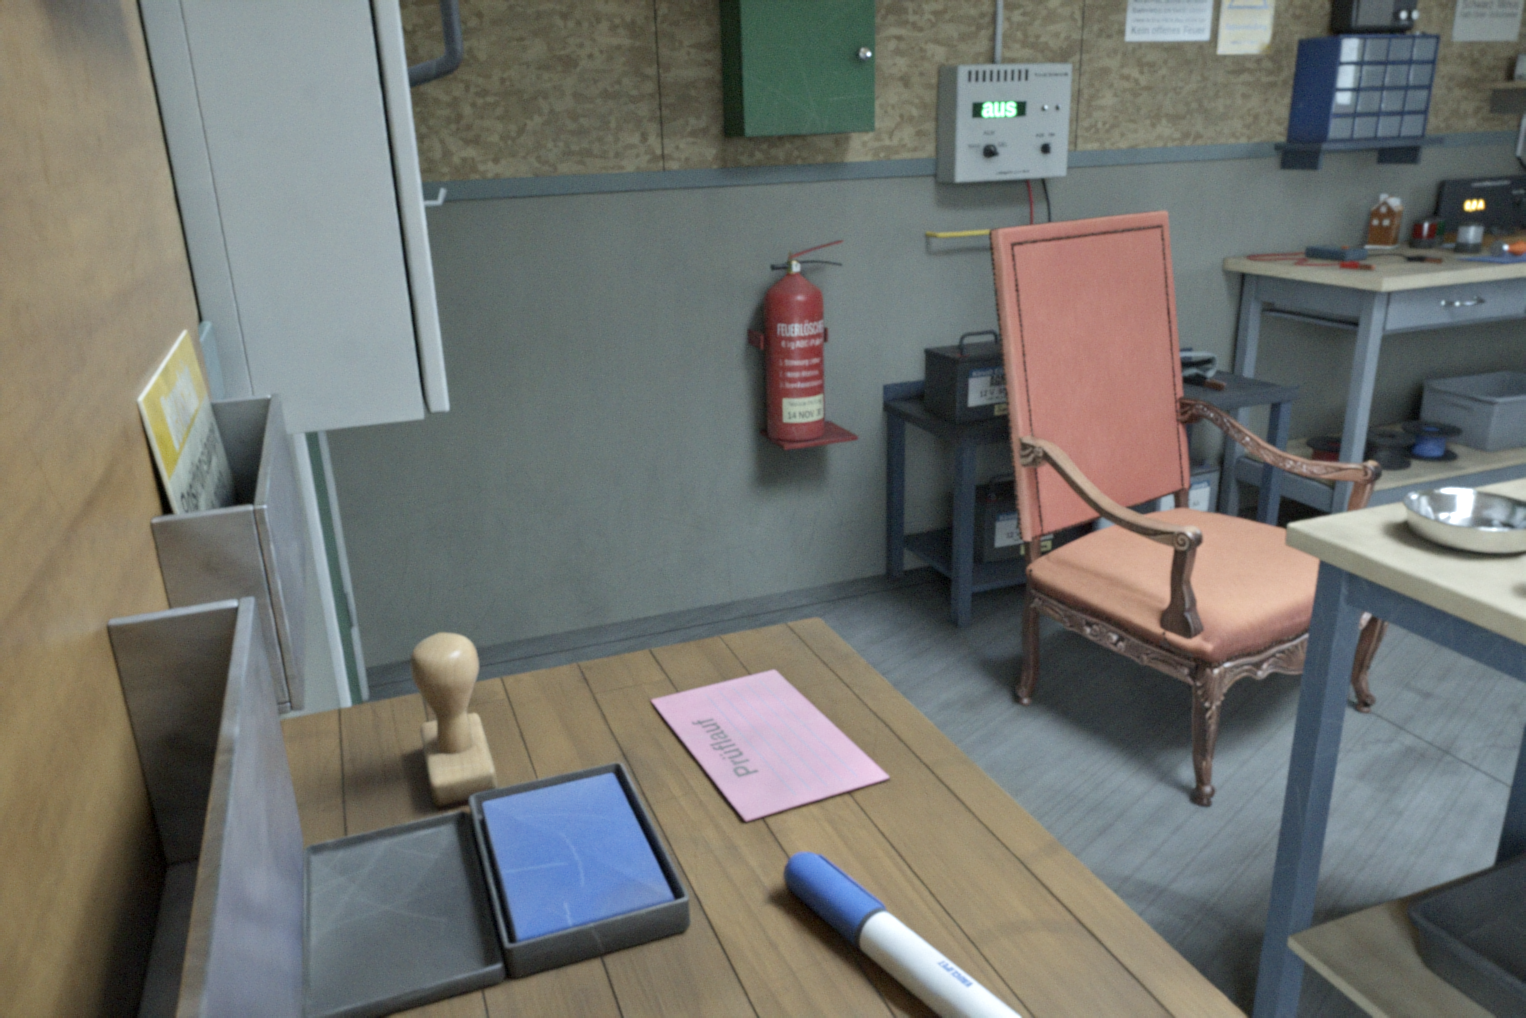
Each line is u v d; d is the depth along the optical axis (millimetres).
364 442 2782
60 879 210
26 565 219
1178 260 3492
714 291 2986
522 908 436
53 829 210
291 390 698
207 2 621
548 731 591
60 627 235
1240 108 3405
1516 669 1187
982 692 2719
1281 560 2348
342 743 587
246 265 668
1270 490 3323
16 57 273
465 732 542
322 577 1552
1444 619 1258
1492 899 1543
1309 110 3400
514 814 496
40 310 258
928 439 3364
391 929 443
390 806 530
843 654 665
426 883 469
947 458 3409
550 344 2873
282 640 373
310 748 583
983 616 3133
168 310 455
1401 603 1308
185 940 269
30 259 257
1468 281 3132
